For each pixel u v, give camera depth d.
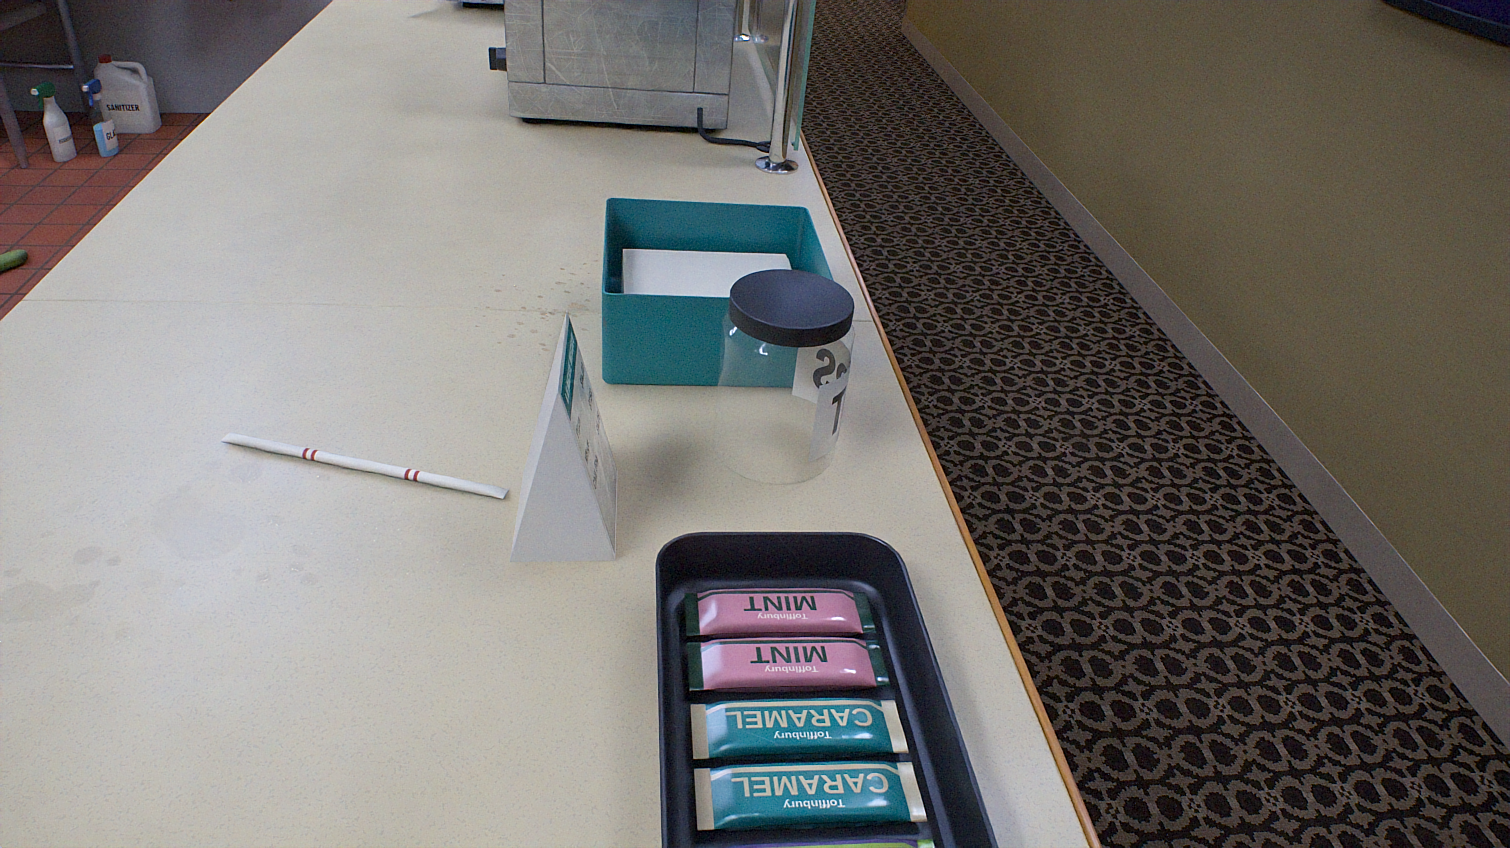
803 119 4.393
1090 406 2.614
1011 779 0.554
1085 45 3.541
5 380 0.774
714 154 1.334
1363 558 2.160
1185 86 2.897
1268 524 2.262
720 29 1.304
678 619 0.624
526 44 1.291
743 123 1.450
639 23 1.290
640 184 1.223
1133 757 1.691
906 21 5.810
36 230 2.922
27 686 0.540
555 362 0.659
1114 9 3.326
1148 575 2.081
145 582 0.614
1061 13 3.739
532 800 0.517
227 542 0.651
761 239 0.994
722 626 0.606
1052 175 3.794
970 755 0.565
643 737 0.555
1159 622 1.968
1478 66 1.846
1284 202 2.451
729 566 0.648
